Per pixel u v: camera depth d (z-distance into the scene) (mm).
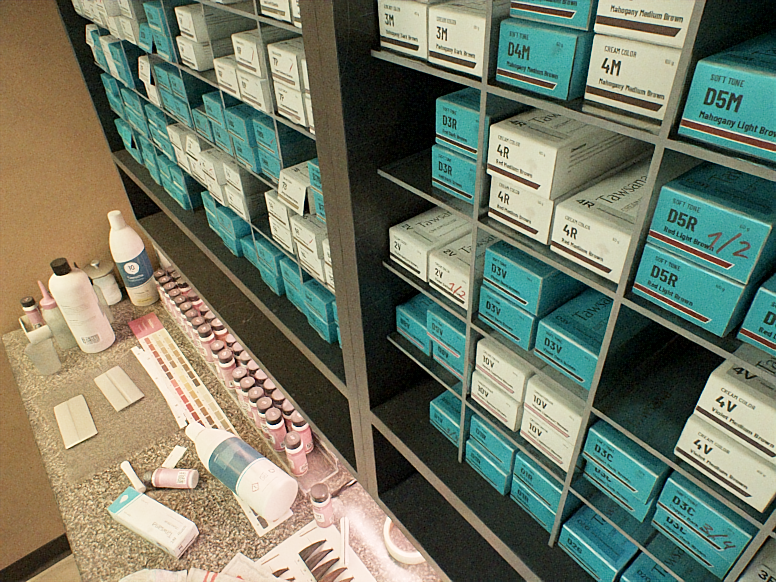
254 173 649
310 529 970
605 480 393
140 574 910
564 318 371
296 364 881
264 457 1020
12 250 1353
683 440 311
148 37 739
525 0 285
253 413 1107
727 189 253
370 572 909
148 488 1053
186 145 823
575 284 389
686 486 332
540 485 451
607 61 265
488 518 487
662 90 250
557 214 318
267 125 587
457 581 605
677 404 381
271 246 732
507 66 303
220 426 1162
